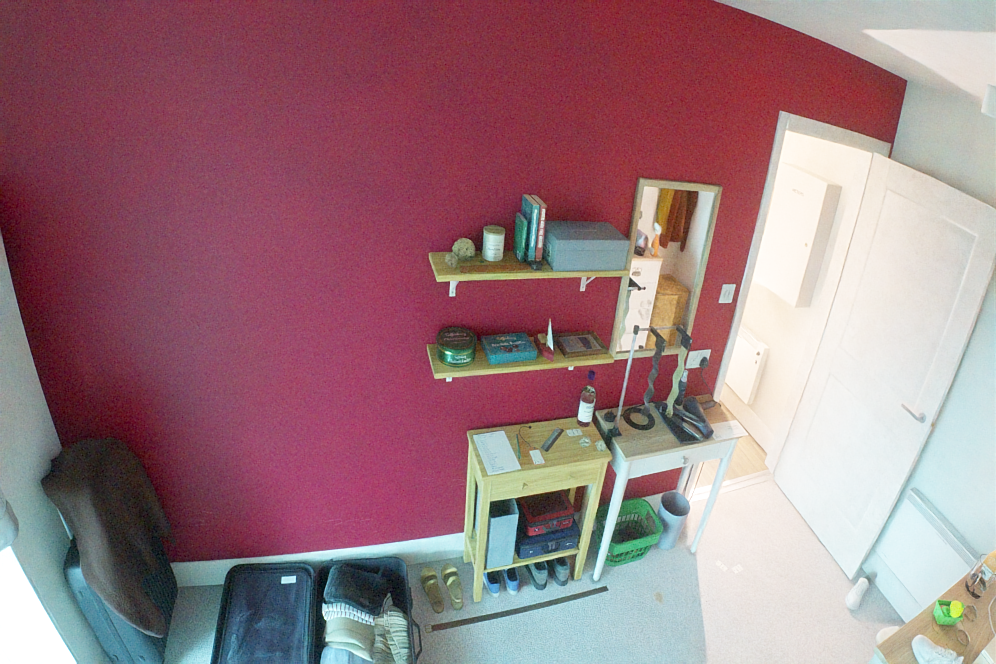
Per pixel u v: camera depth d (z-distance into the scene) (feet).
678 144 6.702
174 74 4.557
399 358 6.837
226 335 5.951
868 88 7.238
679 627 7.876
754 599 8.351
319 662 6.712
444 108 5.647
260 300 5.915
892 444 7.836
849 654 7.332
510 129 5.978
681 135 6.656
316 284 6.062
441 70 5.452
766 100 6.793
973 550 6.473
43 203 4.520
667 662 7.345
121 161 4.706
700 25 6.041
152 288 5.398
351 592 7.233
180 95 4.669
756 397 12.220
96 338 5.373
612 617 7.994
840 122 7.358
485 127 5.881
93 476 4.911
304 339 6.308
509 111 5.880
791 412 10.575
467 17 5.277
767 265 10.963
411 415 7.276
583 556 8.331
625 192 6.785
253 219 5.495
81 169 4.562
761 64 6.520
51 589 4.729
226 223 5.407
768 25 6.285
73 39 3.984
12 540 3.732
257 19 4.625
